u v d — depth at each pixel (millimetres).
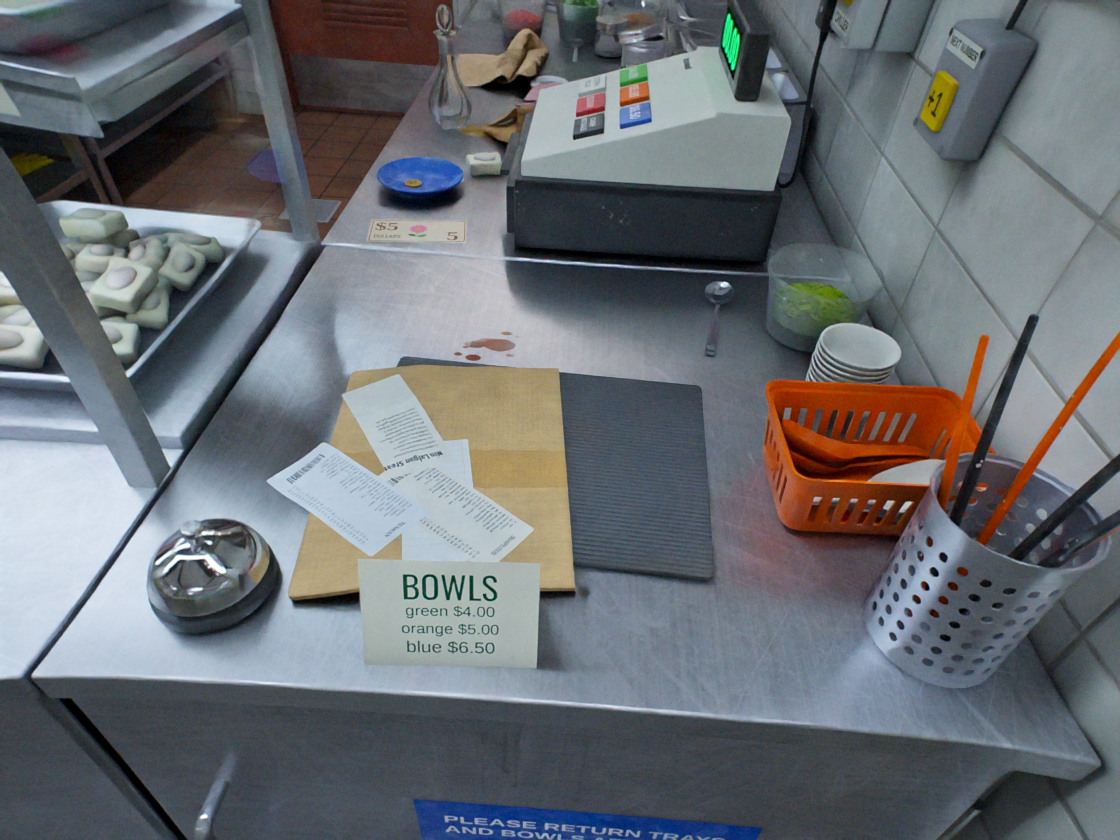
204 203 2889
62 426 636
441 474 618
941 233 712
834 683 499
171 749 566
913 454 638
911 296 765
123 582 536
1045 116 576
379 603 475
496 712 489
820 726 476
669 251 937
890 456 646
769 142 848
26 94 528
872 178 896
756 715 479
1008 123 621
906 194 797
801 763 524
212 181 3044
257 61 766
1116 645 468
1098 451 487
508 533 572
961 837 622
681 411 705
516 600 475
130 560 551
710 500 622
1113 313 486
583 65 1587
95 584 539
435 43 3477
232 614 505
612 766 548
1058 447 523
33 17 543
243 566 506
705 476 638
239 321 768
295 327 790
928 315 725
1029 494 476
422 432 655
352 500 591
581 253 950
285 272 847
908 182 795
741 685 494
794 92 1159
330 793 612
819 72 1146
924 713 487
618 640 515
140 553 556
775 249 974
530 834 649
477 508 589
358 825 658
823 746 492
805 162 1181
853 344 709
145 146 3267
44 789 613
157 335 737
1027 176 587
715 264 942
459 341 786
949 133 644
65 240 868
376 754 557
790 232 1020
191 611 492
